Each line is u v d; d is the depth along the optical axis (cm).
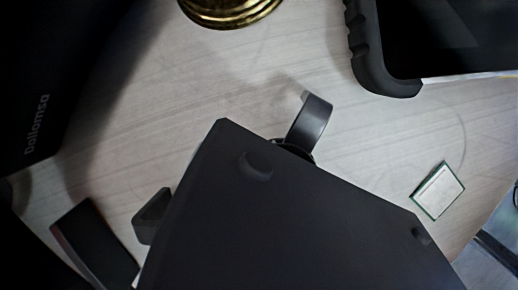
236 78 11.9
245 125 12.6
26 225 7.4
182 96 11.1
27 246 6.6
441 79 11.6
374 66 10.2
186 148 11.8
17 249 5.6
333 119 14.0
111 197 10.7
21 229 6.7
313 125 9.1
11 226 5.9
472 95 16.4
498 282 161.0
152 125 10.9
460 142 17.1
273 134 13.2
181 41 10.4
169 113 11.1
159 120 11.0
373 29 9.7
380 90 10.8
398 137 15.5
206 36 10.8
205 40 10.8
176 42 10.3
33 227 7.8
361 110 14.3
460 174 17.8
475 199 19.1
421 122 15.7
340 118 14.1
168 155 11.6
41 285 6.1
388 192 16.3
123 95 9.9
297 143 9.1
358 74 11.9
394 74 11.0
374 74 10.4
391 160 15.7
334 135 14.2
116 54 9.1
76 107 8.6
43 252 7.8
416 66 11.2
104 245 9.6
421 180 16.8
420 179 16.8
